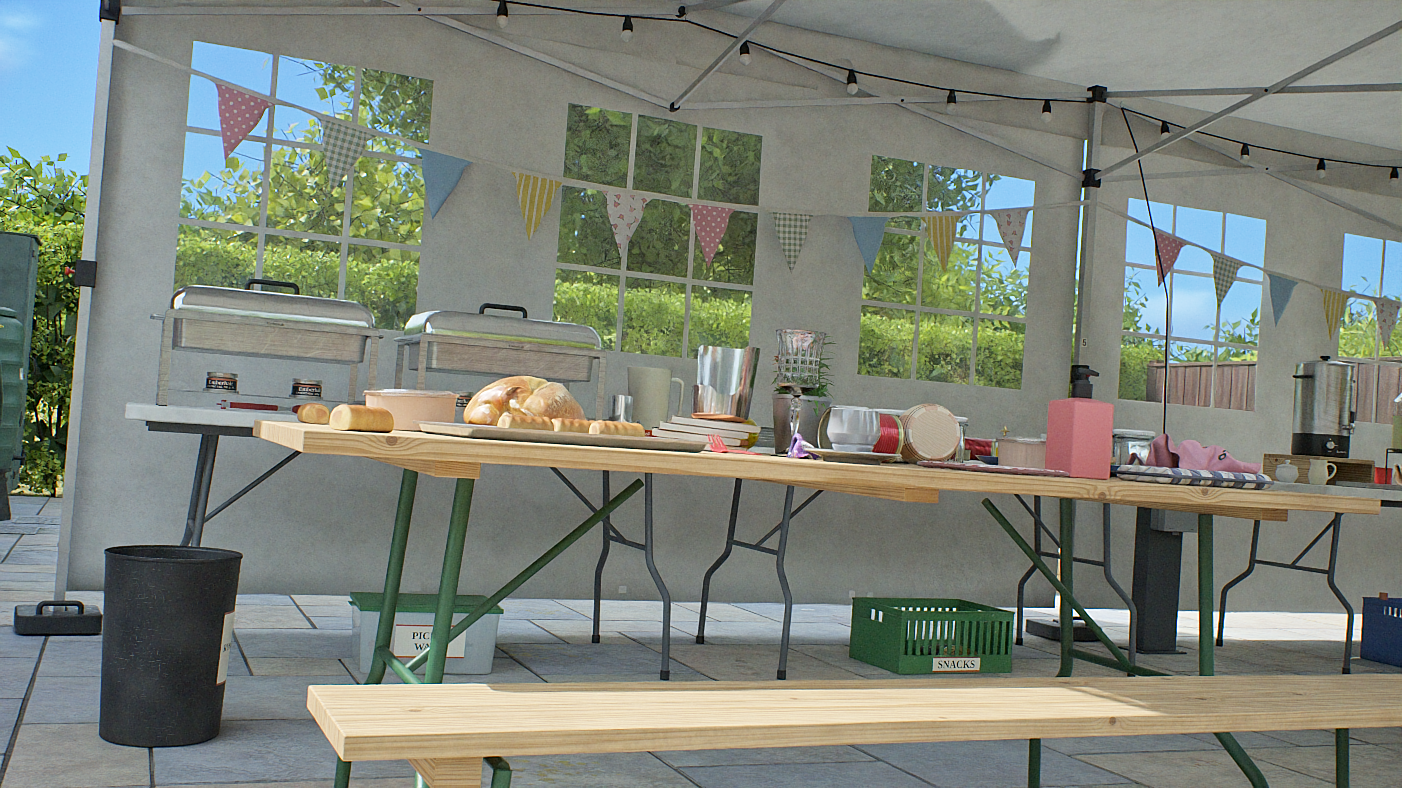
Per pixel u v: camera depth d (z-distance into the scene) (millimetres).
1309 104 6202
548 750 1406
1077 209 6018
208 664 3054
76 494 4436
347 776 2280
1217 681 2047
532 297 5048
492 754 1382
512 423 1955
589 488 5114
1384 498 5415
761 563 5405
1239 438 6370
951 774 3268
